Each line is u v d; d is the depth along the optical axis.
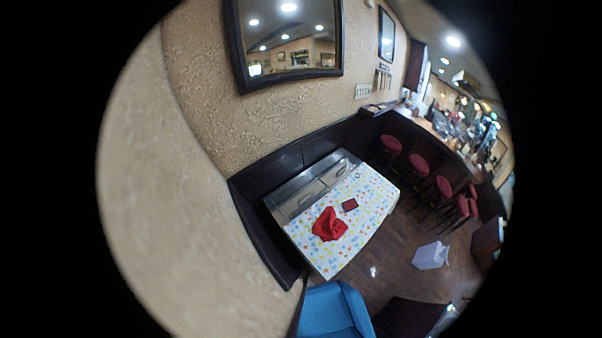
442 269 0.526
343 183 0.754
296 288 0.318
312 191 0.730
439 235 0.897
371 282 0.824
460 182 0.635
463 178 0.577
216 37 0.129
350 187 0.731
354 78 0.601
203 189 0.224
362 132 1.152
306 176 0.805
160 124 0.100
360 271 0.939
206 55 0.156
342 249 0.505
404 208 1.330
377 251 1.051
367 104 0.896
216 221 0.206
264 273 0.233
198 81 0.198
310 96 0.520
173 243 0.062
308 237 0.559
